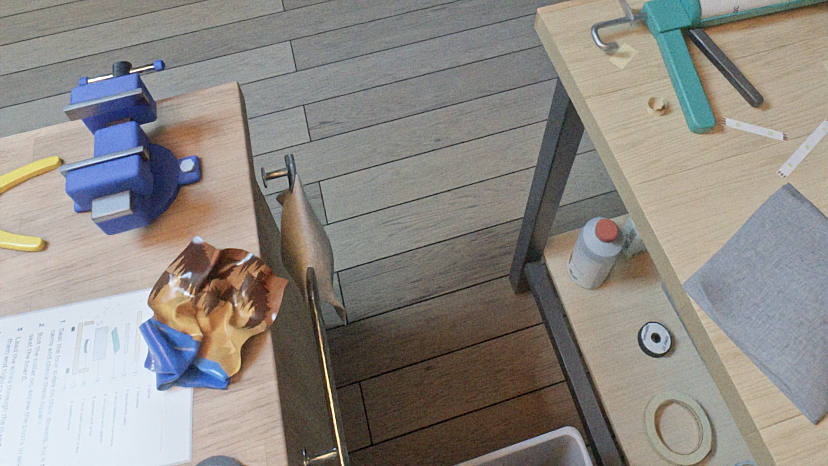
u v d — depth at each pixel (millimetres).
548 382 1373
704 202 682
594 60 798
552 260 1318
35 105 1842
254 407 575
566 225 1584
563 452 1044
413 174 1679
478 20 1991
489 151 1714
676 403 1151
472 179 1666
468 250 1552
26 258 664
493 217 1601
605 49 781
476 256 1543
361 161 1706
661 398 1140
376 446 1311
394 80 1862
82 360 602
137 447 558
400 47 1935
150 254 663
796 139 724
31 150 742
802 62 788
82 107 654
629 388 1172
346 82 1862
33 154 738
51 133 755
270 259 868
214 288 620
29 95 1864
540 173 1074
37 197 705
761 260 637
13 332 619
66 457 555
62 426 570
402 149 1724
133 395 583
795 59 791
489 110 1792
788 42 807
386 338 1436
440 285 1503
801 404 554
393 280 1513
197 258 656
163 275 646
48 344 612
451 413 1343
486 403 1352
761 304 605
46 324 623
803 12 836
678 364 1194
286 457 552
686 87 741
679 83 745
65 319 625
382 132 1758
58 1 2087
